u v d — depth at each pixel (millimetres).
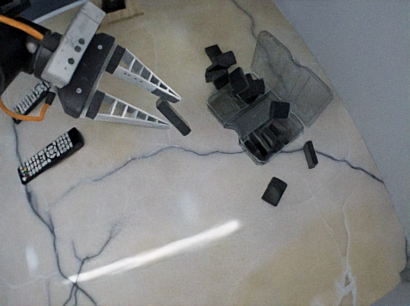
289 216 541
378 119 526
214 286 493
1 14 170
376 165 581
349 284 495
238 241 523
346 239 527
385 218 542
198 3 734
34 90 604
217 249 517
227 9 728
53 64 200
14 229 508
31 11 1856
